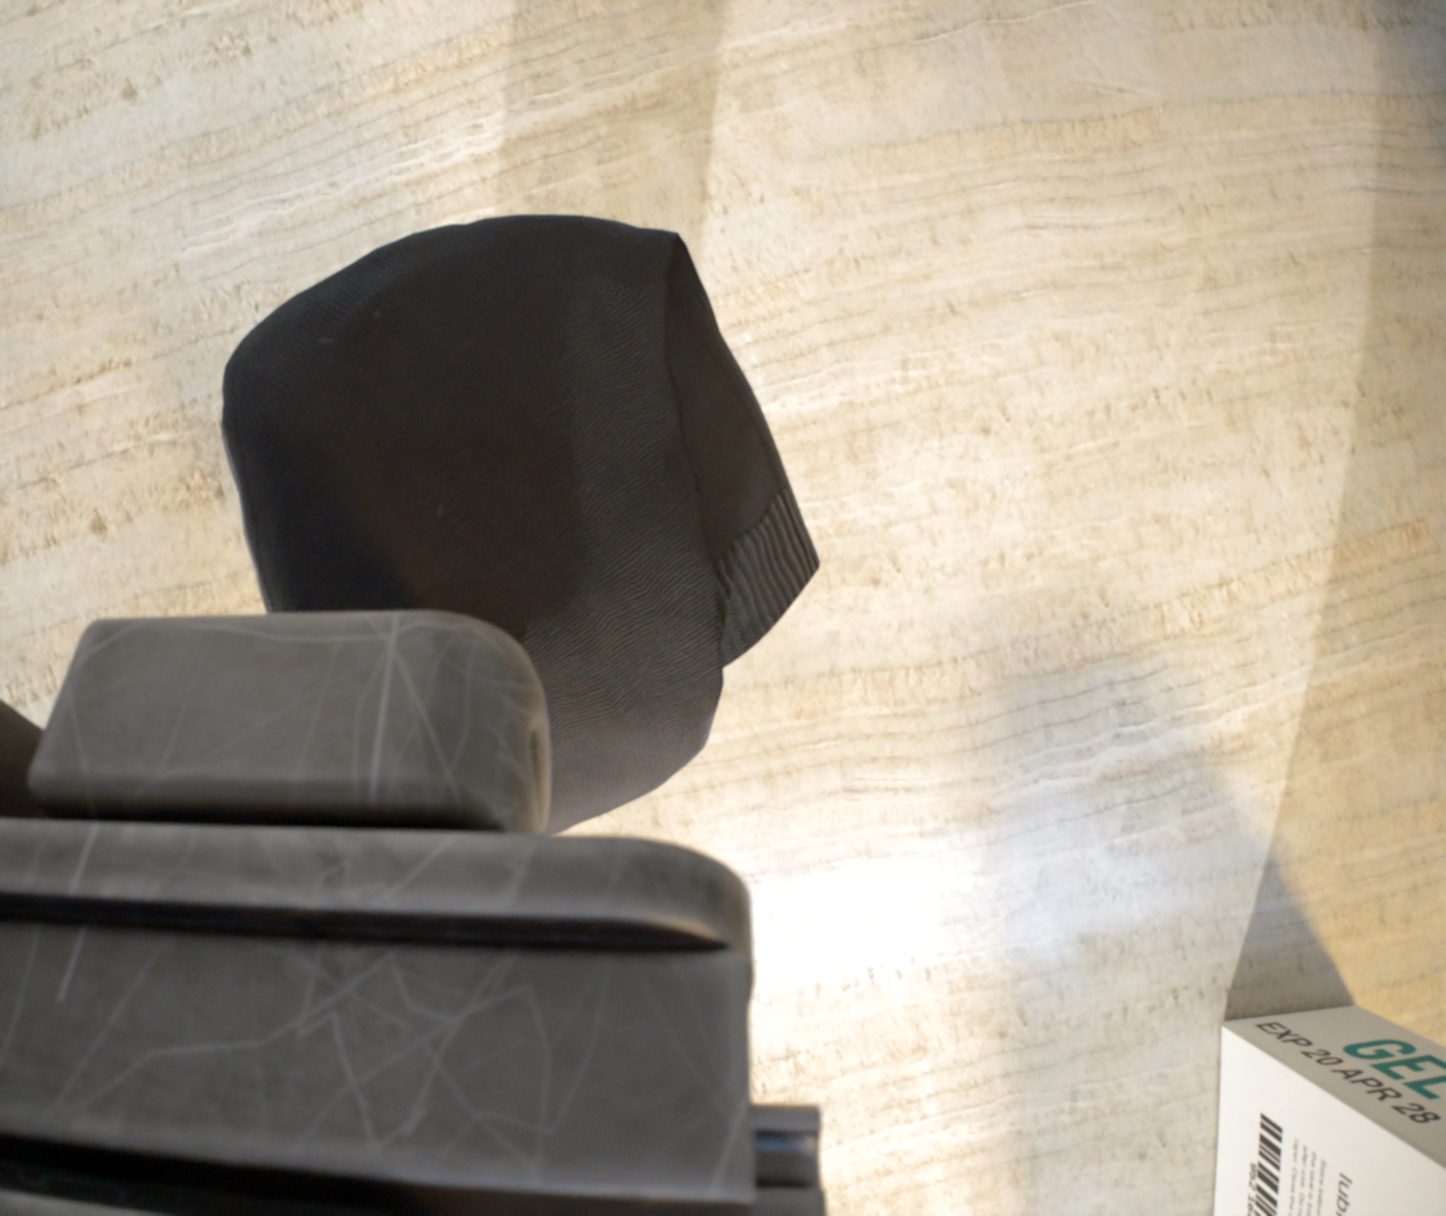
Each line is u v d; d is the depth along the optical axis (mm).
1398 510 275
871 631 302
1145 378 288
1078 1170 292
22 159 349
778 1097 307
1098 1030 291
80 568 344
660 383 156
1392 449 275
